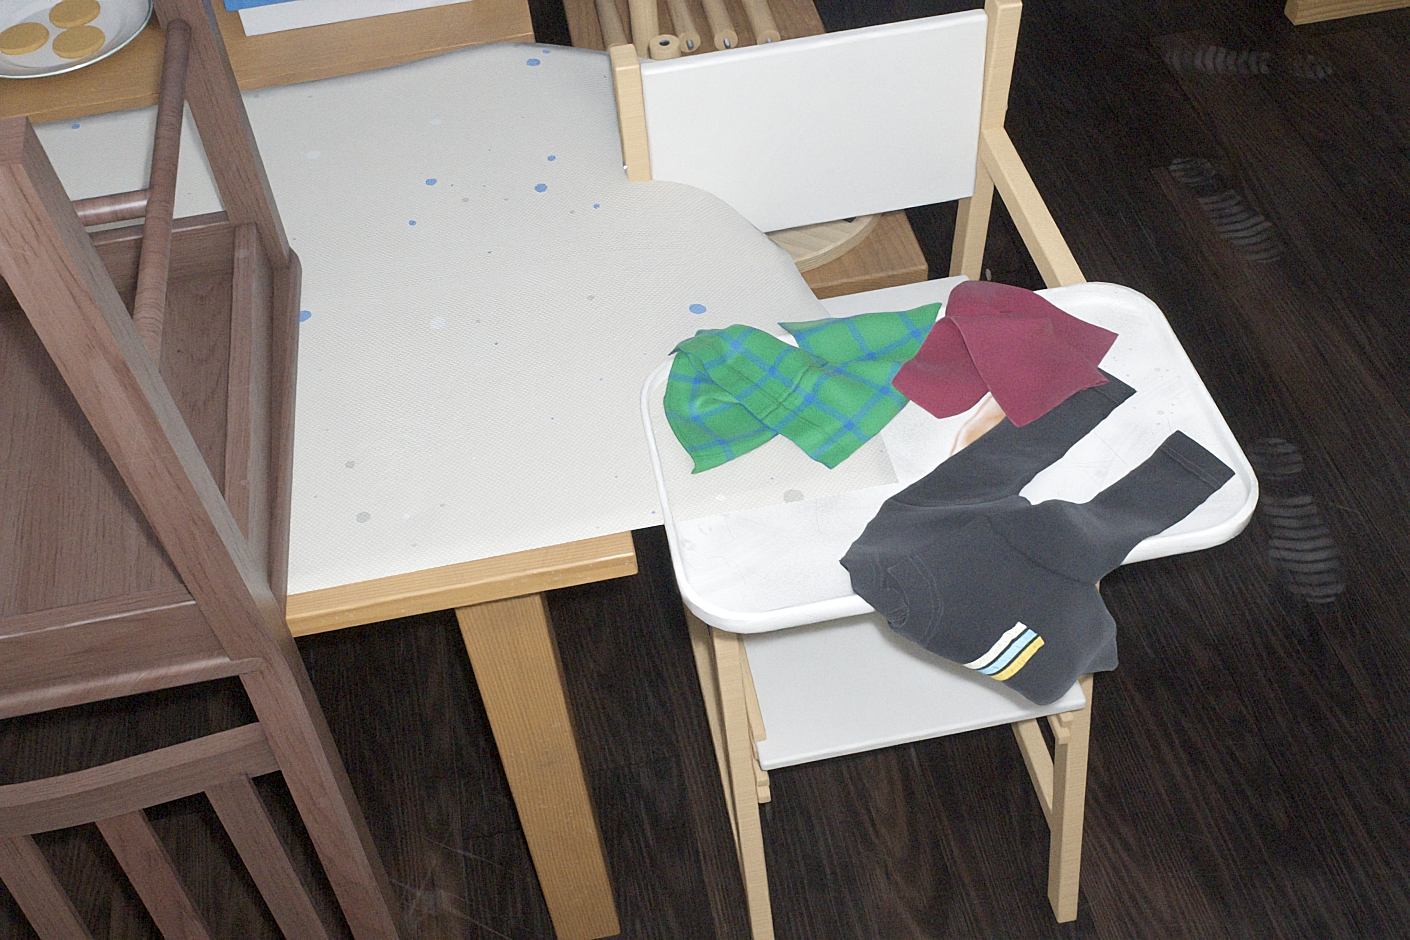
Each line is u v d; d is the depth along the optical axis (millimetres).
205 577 960
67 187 1447
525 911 1732
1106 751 1817
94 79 1571
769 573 1087
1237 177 2511
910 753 1834
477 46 1542
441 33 1583
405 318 1289
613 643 1972
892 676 1440
